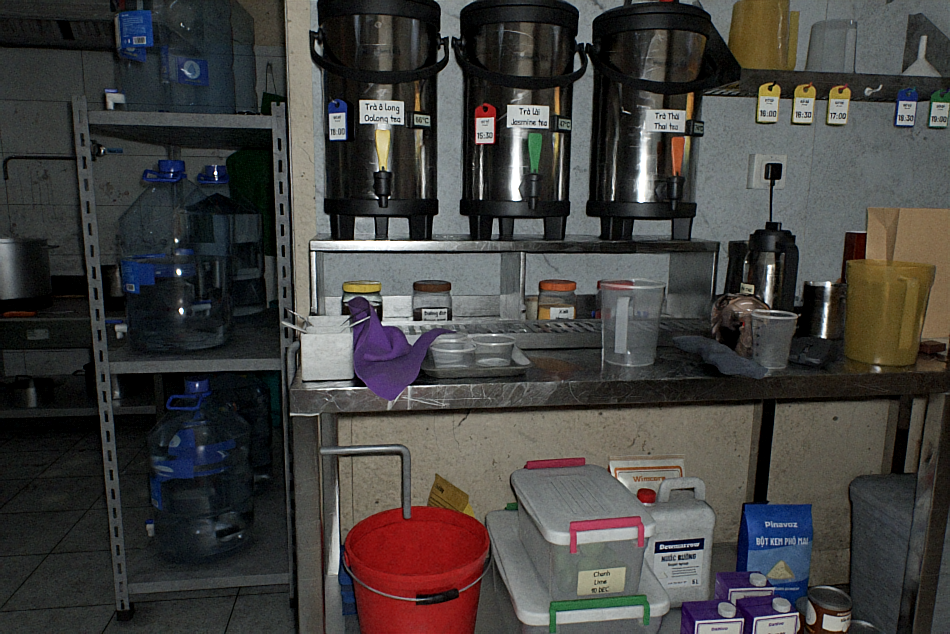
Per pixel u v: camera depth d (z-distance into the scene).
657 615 1.265
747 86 1.429
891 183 1.789
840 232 1.792
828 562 1.976
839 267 1.810
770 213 1.699
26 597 1.879
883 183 1.785
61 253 3.531
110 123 1.573
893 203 1.800
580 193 1.673
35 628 1.748
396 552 1.498
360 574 1.285
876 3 1.697
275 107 1.616
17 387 3.125
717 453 1.860
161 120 1.588
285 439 1.761
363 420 1.700
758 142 1.716
